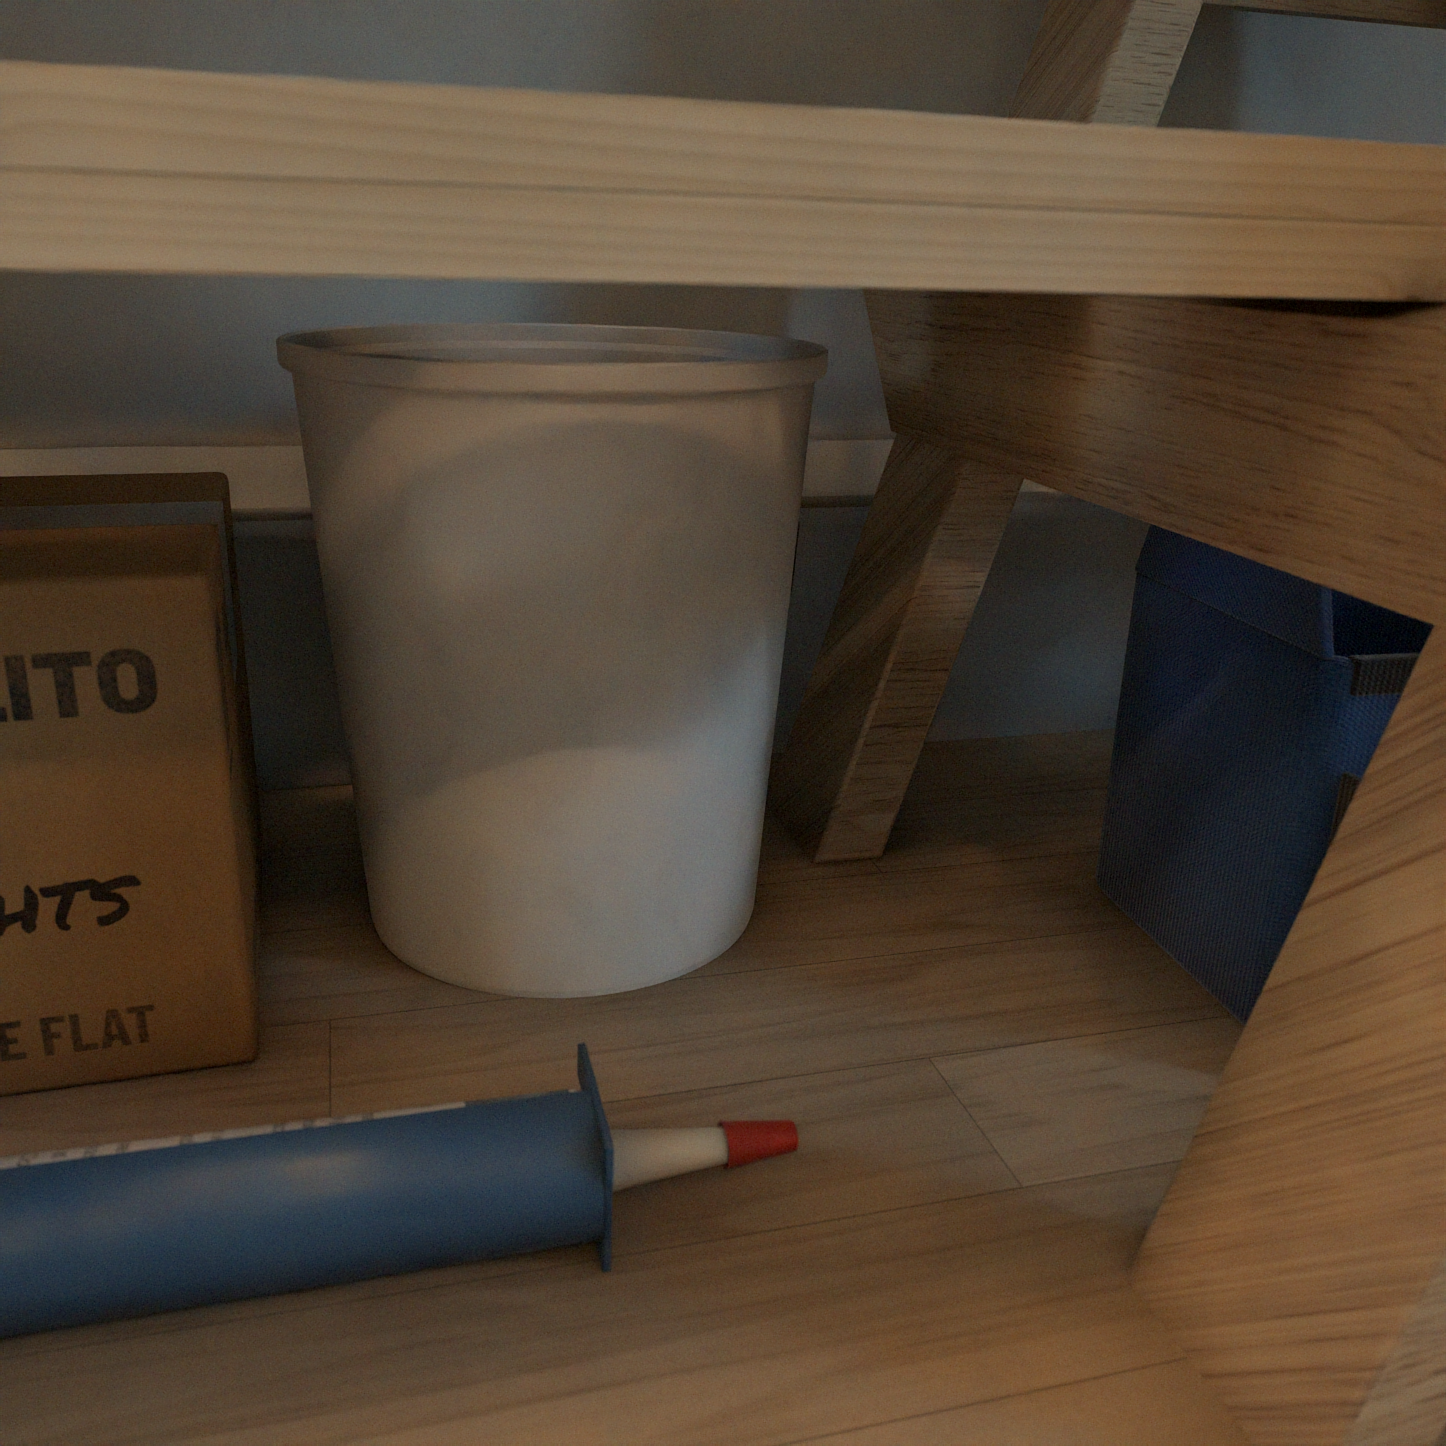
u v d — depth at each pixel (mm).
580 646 521
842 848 719
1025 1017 582
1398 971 365
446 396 484
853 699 717
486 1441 369
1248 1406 379
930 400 678
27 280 685
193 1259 385
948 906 678
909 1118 512
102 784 478
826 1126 506
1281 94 832
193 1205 386
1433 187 344
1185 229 330
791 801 762
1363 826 387
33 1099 507
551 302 758
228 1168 394
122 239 270
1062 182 318
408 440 496
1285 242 338
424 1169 404
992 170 312
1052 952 637
